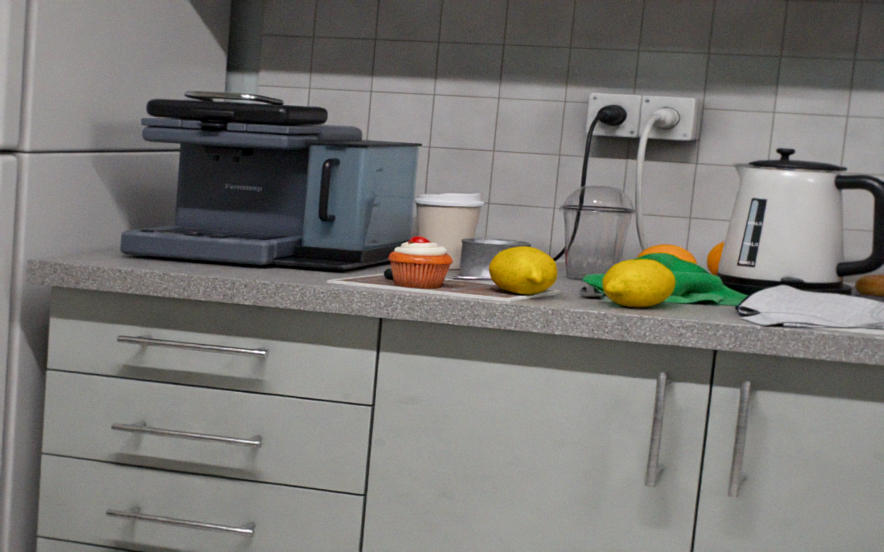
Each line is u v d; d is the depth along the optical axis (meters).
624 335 2.109
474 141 2.790
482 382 2.219
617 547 2.186
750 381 2.068
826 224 2.348
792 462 2.102
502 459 2.222
